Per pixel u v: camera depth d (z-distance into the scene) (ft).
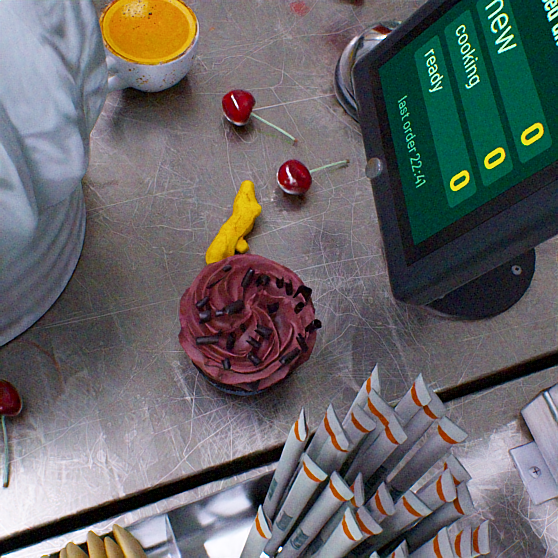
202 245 1.805
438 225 1.370
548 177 1.221
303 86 2.030
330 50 2.090
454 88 1.404
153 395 1.644
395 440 0.968
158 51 1.844
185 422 1.626
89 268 1.753
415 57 1.494
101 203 1.826
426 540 1.083
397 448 1.111
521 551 1.581
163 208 1.837
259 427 1.637
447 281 1.369
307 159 1.934
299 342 1.510
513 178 1.269
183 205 1.845
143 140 1.912
